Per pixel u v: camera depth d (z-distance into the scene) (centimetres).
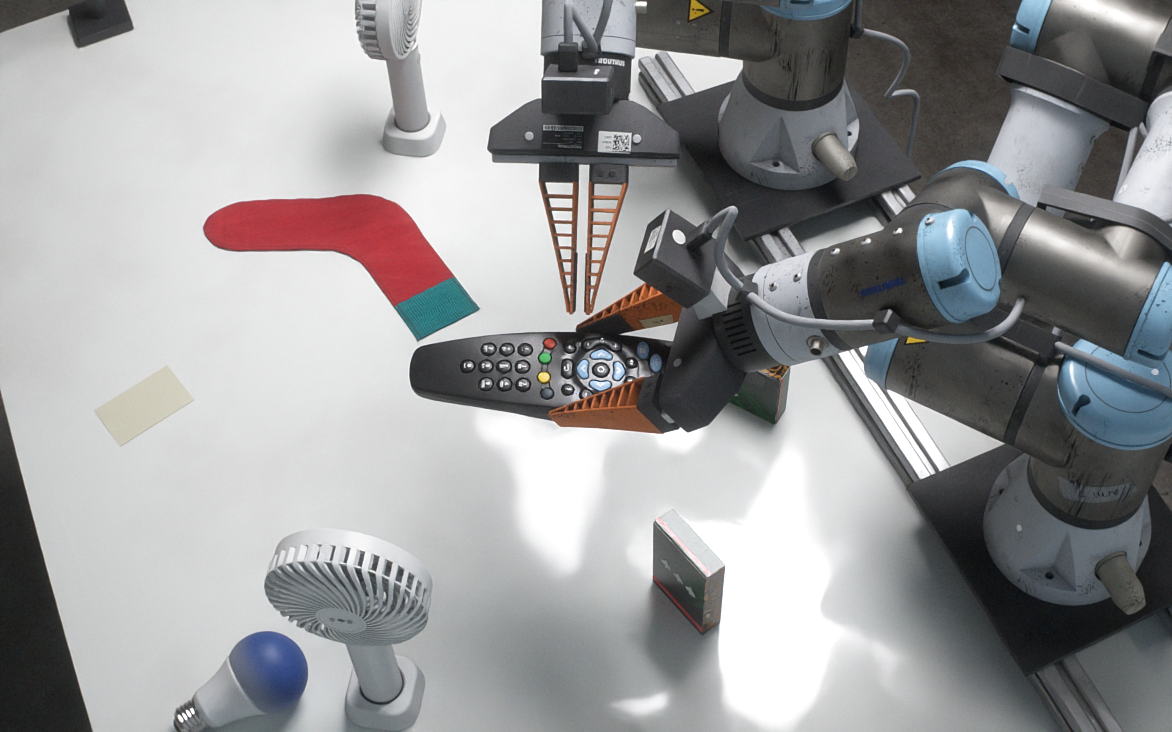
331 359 137.8
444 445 132.3
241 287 142.8
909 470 126.6
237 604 124.1
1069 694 114.1
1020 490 115.9
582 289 141.5
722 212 92.5
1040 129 106.9
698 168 144.7
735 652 120.5
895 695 117.9
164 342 139.5
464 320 139.8
